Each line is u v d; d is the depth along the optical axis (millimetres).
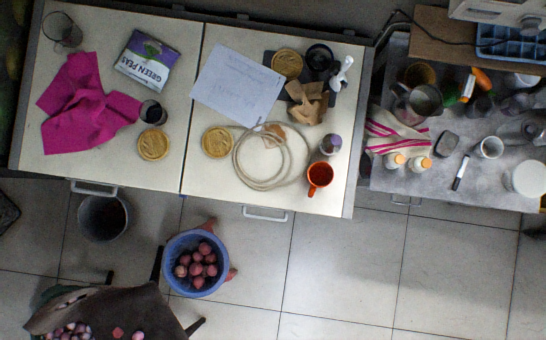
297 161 1613
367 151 1723
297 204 1609
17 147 1613
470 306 2455
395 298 2456
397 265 2461
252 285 2458
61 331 2307
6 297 2456
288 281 2459
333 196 1609
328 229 2467
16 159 1611
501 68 1384
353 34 1694
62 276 2459
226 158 1613
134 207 2470
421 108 1596
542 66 1384
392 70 1686
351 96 1620
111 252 2463
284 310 2455
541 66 1384
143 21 1627
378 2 1452
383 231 2467
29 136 1615
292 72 1611
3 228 2425
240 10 1690
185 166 1613
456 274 2460
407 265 2461
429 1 1392
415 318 2453
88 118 1572
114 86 1620
